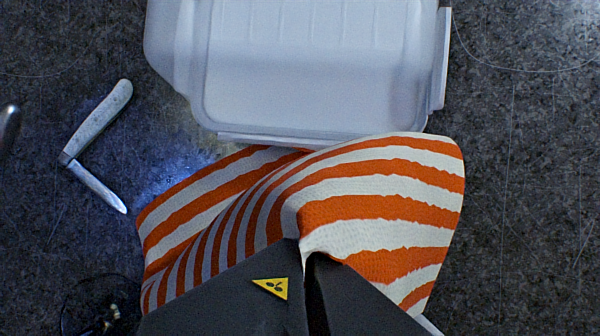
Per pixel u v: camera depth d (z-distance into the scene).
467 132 0.294
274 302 0.094
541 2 0.292
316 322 0.101
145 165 0.322
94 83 0.330
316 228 0.119
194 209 0.314
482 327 0.287
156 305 0.247
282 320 0.088
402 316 0.101
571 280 0.281
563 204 0.284
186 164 0.318
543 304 0.283
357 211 0.143
